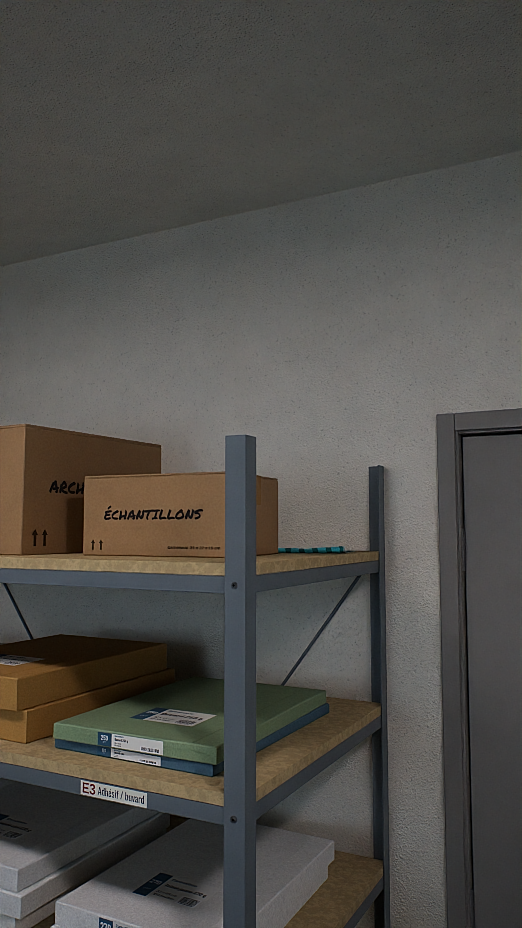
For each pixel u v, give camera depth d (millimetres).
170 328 1997
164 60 1294
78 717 1322
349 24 1202
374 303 1733
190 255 1986
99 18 1188
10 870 1309
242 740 1067
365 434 1718
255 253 1893
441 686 1593
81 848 1443
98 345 2108
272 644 1784
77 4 1156
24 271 2267
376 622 1652
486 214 1629
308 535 1763
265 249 1881
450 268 1657
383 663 1619
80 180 1742
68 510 1511
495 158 1630
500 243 1610
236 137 1550
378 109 1446
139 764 1208
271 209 1882
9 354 2268
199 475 1320
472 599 1597
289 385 1818
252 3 1153
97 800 1632
